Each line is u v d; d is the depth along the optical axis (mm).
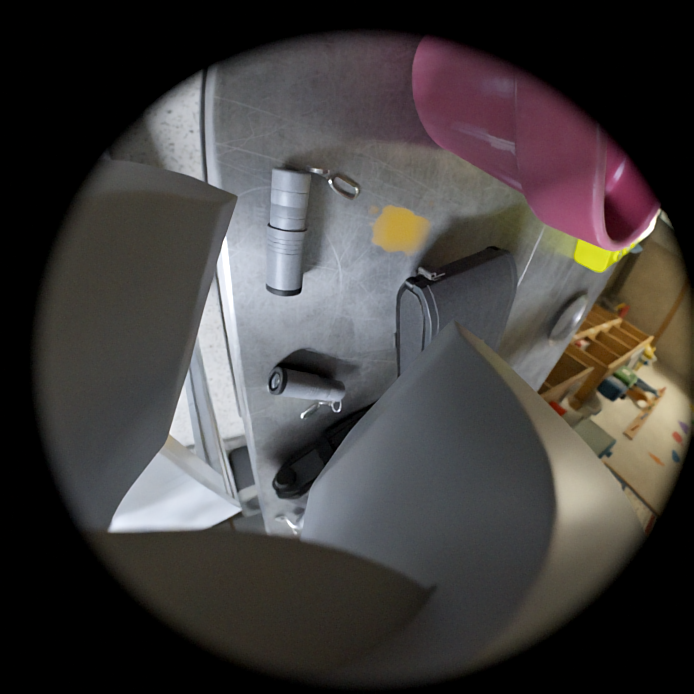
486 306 211
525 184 111
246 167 137
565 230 124
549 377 1998
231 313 183
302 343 226
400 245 215
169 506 369
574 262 382
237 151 131
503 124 105
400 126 161
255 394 233
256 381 226
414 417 58
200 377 638
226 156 130
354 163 163
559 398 1657
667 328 2856
